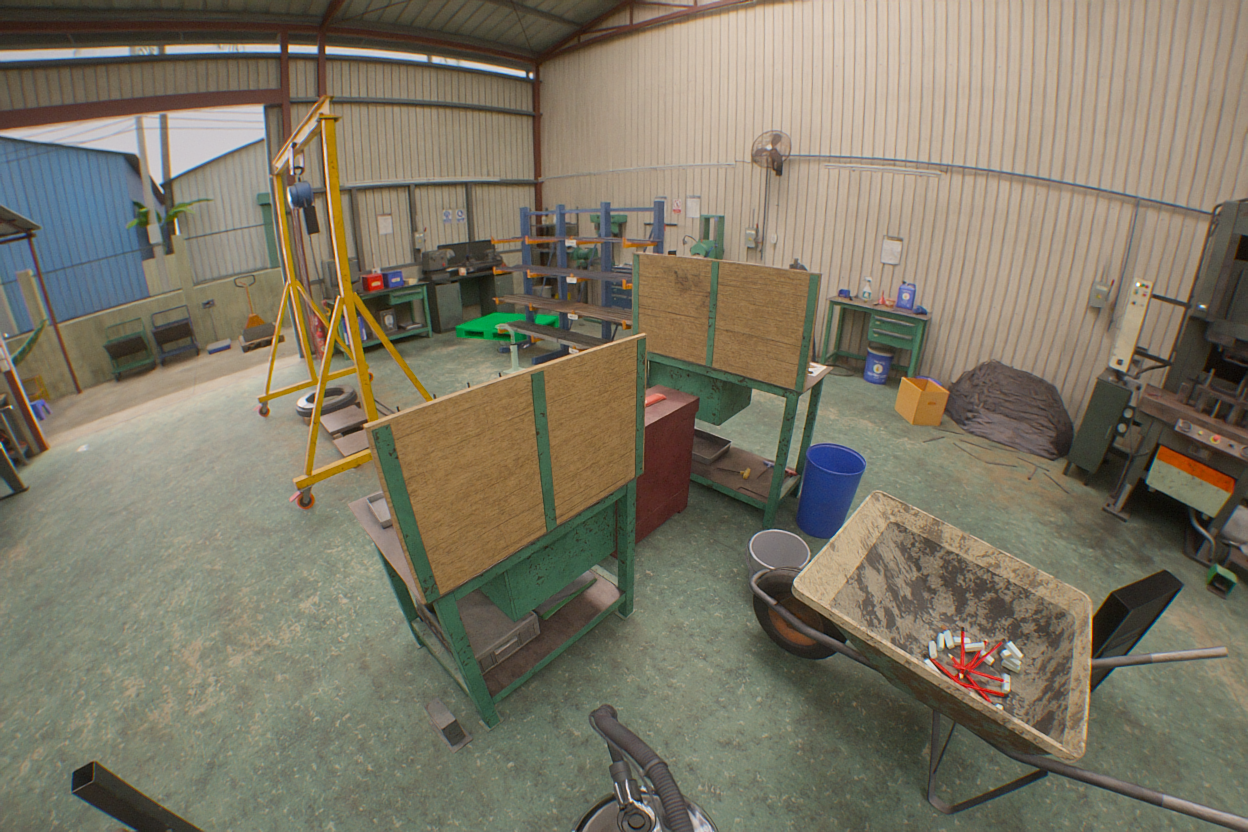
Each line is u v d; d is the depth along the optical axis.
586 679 1.554
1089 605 0.937
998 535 2.159
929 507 2.469
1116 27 1.904
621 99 5.763
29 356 3.946
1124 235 2.556
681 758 1.256
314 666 1.471
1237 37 1.300
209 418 3.657
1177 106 1.833
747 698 1.458
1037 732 0.651
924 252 4.017
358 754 1.174
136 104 2.692
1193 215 2.044
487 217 6.921
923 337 4.269
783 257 5.166
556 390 1.135
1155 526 1.978
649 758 0.538
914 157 3.708
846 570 1.258
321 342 5.285
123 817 0.399
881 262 4.369
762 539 2.006
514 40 5.727
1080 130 2.512
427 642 1.488
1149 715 0.970
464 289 6.873
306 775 1.058
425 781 1.130
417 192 5.871
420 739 1.268
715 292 2.098
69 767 0.764
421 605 1.508
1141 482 2.480
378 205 5.503
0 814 0.540
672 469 2.291
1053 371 3.434
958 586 1.286
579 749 1.289
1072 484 2.562
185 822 0.522
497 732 1.329
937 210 3.770
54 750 0.787
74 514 2.045
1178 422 1.723
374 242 5.653
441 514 0.965
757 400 4.022
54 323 3.986
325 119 1.834
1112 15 1.875
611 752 1.006
